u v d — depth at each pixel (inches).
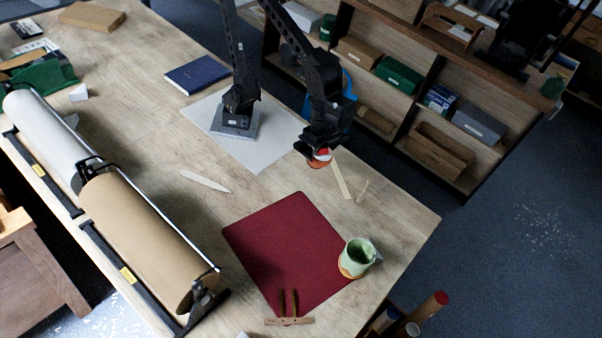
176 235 33.26
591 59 139.91
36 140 38.79
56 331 62.34
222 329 34.61
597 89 134.06
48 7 67.42
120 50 59.06
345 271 38.50
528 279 85.32
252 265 39.19
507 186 104.44
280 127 53.68
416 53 90.63
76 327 63.29
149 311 34.53
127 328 64.61
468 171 97.85
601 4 116.28
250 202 44.40
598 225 100.59
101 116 49.26
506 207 99.06
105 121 48.81
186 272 30.56
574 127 130.16
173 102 53.32
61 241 72.61
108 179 35.15
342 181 48.96
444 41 79.98
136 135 48.15
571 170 114.11
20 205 75.98
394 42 93.01
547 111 70.60
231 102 47.84
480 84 84.17
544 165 113.39
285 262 40.05
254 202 44.50
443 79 89.46
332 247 42.23
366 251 39.53
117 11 64.07
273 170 48.23
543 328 77.89
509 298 81.25
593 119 135.96
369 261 39.07
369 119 103.94
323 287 38.93
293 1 105.86
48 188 41.00
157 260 31.06
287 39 35.64
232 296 36.78
